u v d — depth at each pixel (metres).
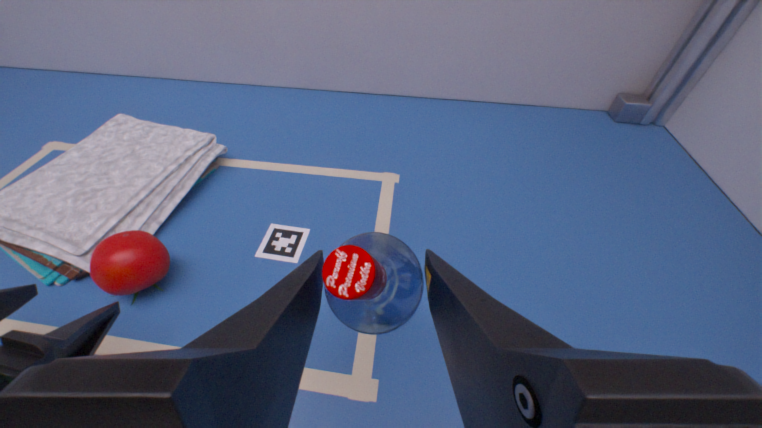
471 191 0.441
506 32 0.522
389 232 0.390
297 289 0.095
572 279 0.347
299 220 0.403
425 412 0.261
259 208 0.416
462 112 0.583
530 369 0.057
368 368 0.284
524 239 0.384
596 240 0.383
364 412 0.261
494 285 0.341
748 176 0.412
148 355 0.055
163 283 0.341
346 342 0.299
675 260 0.364
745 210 0.411
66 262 0.336
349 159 0.488
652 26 0.489
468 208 0.418
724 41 0.457
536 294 0.334
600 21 0.494
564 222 0.403
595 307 0.325
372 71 0.598
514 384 0.062
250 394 0.069
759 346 0.299
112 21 0.600
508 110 0.589
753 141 0.411
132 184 0.385
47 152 0.495
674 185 0.451
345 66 0.599
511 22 0.511
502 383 0.067
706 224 0.402
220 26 0.579
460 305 0.087
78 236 0.335
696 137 0.491
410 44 0.555
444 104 0.603
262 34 0.578
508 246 0.377
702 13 0.458
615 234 0.390
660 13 0.476
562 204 0.424
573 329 0.309
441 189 0.443
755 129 0.410
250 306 0.086
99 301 0.326
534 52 0.537
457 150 0.505
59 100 0.606
